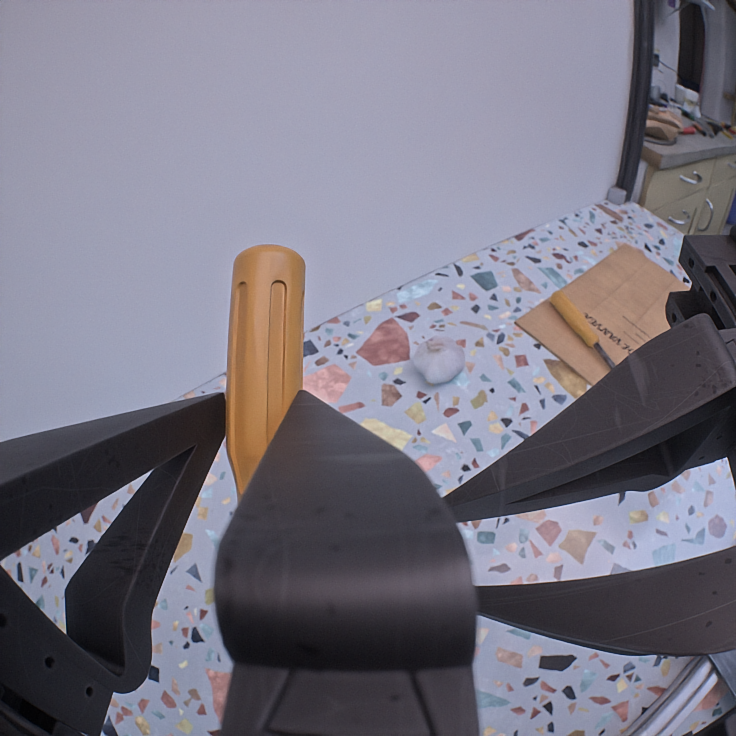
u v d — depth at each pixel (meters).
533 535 0.296
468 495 0.081
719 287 0.078
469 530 0.309
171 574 0.307
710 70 1.267
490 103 0.375
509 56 0.336
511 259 0.521
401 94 0.326
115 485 0.058
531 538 0.294
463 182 0.441
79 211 0.251
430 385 0.406
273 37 0.236
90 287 0.299
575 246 0.529
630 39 0.366
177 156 0.271
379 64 0.293
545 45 0.338
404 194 0.414
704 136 0.773
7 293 0.248
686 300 0.103
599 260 0.504
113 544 0.065
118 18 0.161
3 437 0.321
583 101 0.428
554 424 0.076
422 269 0.507
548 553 0.283
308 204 0.367
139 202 0.278
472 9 0.277
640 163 0.686
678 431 0.064
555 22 0.315
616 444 0.066
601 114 0.462
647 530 0.273
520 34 0.317
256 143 0.299
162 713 0.218
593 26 0.332
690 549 0.248
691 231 1.026
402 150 0.373
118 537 0.066
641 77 0.409
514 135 0.423
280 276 0.097
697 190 0.856
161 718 0.214
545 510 0.307
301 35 0.244
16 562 0.309
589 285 0.468
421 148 0.381
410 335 0.453
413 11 0.262
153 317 0.357
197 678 0.243
